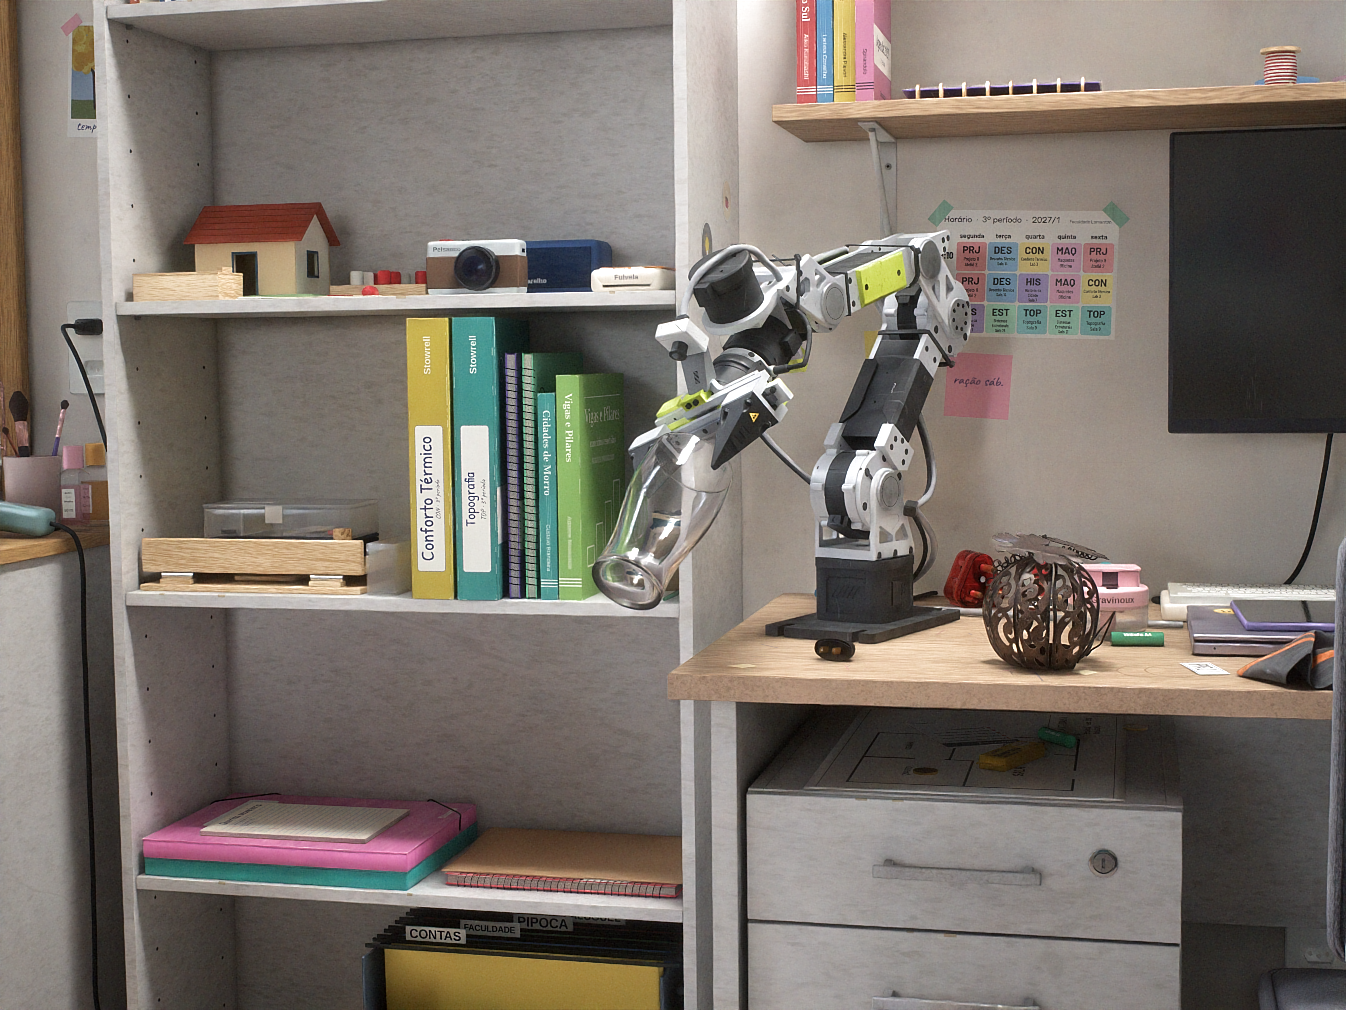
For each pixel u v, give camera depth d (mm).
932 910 1764
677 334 1754
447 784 2437
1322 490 2103
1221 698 1638
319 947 2497
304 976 2506
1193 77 2175
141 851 2282
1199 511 2211
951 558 2283
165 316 2323
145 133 2280
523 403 2124
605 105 2320
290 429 2451
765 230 2306
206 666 2441
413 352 2131
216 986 2472
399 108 2382
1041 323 2236
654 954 2199
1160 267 2200
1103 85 2199
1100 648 1865
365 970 2211
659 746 2366
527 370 2122
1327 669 1652
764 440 2109
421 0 2109
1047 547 1739
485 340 2110
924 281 2021
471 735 2424
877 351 2069
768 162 2298
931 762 1916
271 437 2458
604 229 2332
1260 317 2012
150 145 2292
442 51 2363
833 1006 1793
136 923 2271
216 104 2440
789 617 2111
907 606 2018
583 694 2384
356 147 2400
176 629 2364
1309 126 2149
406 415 2411
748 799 1797
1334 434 2169
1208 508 2208
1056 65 2210
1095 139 2206
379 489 2428
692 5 2055
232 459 2473
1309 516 2182
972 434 2266
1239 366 2020
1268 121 2117
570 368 2260
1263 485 2191
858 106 2050
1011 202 2234
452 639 2420
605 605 2102
